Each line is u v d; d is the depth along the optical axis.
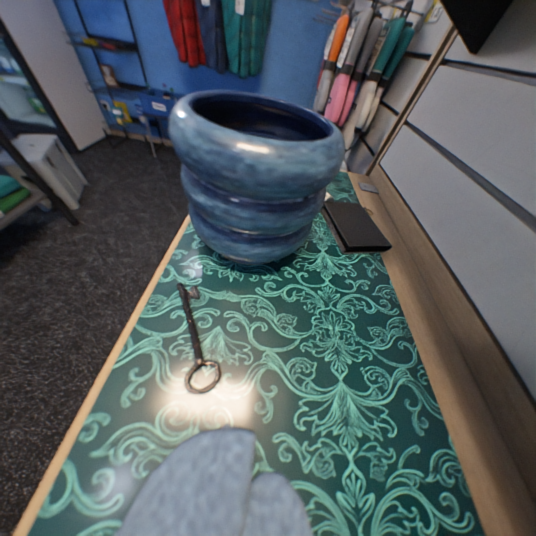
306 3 1.369
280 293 0.252
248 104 0.239
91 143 1.969
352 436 0.170
